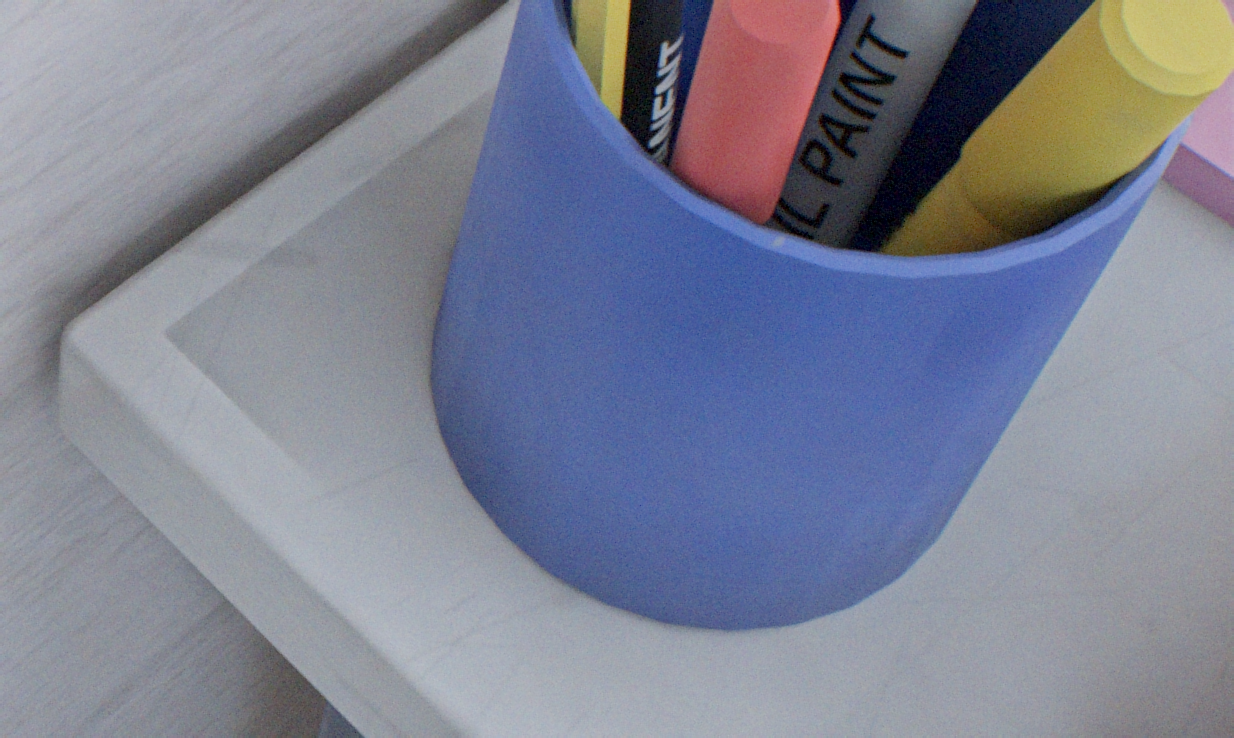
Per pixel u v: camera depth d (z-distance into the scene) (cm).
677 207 36.9
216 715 73.8
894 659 45.1
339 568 45.5
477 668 44.8
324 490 46.2
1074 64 36.0
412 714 45.4
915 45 41.7
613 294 39.2
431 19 52.1
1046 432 47.1
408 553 45.7
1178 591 45.8
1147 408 47.4
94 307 47.7
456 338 44.8
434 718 44.8
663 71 41.9
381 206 48.7
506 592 45.4
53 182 46.2
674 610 44.6
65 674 63.4
